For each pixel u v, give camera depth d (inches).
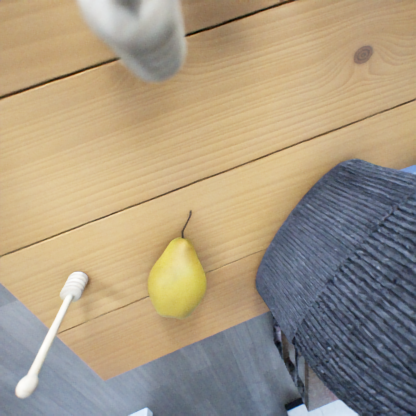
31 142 7.14
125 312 10.93
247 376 72.57
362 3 7.54
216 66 7.38
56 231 8.52
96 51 6.55
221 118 8.11
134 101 7.29
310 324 8.07
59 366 52.73
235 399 77.00
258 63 7.62
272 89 8.07
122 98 7.18
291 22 7.32
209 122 8.08
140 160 8.11
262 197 9.89
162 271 8.42
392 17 7.93
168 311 8.29
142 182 8.46
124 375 59.16
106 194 8.35
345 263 7.52
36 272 9.04
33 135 7.08
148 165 8.24
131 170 8.19
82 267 9.40
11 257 8.56
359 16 7.69
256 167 9.23
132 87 7.12
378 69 8.61
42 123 7.00
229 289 11.82
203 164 8.68
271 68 7.77
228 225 10.12
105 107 7.19
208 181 9.02
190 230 9.80
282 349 59.71
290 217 10.35
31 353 49.29
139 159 8.09
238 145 8.67
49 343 6.86
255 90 7.96
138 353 12.34
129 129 7.61
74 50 6.43
